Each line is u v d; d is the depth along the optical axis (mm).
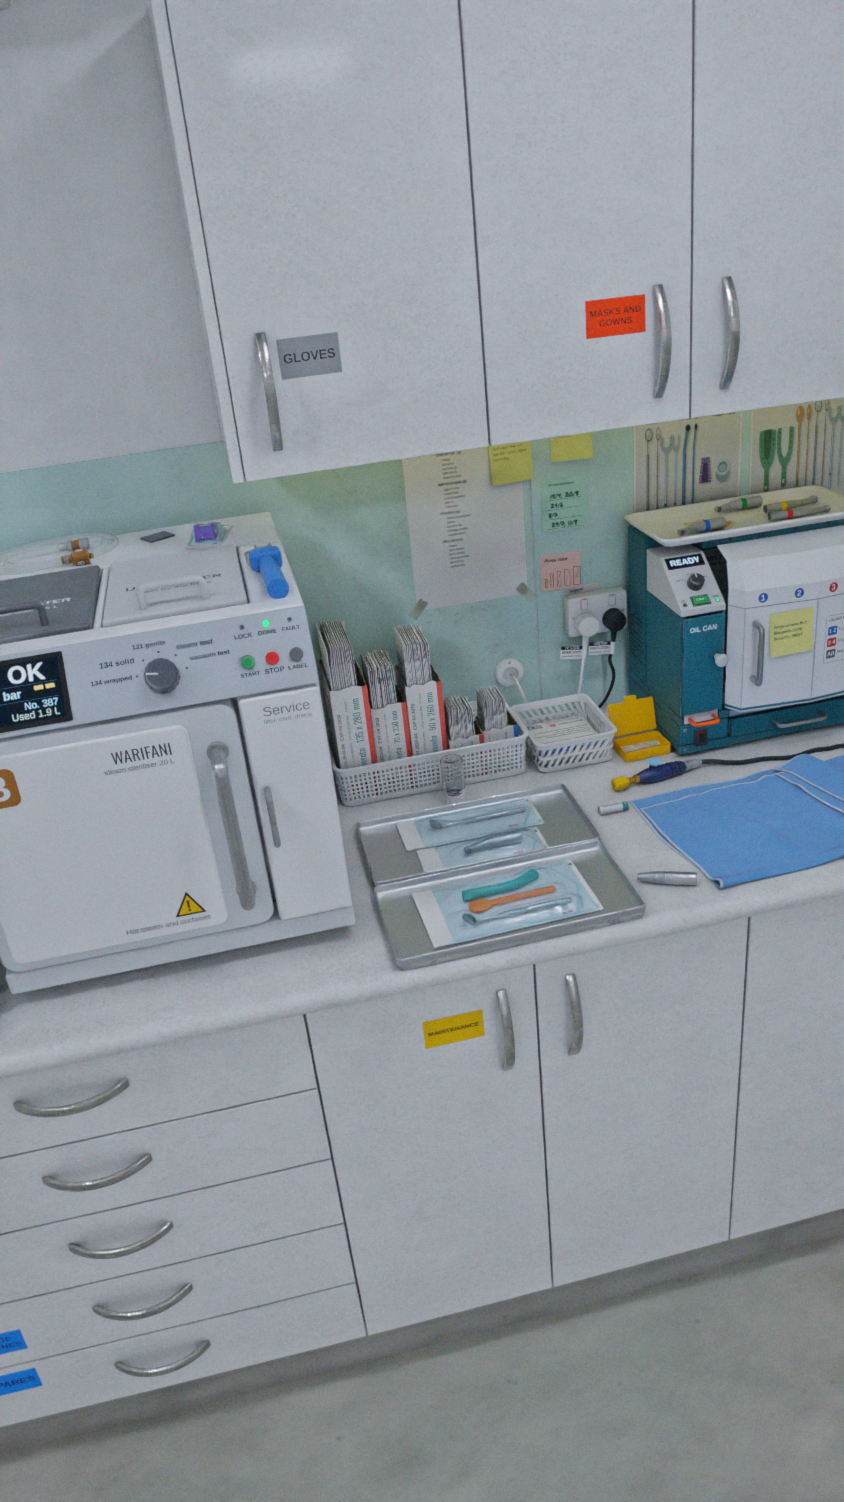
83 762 1332
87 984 1516
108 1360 1709
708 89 1393
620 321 1502
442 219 1396
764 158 1446
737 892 1563
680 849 1667
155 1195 1573
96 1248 1595
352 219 1373
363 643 1980
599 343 1510
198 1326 1717
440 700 1852
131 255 1628
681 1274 2002
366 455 1510
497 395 1512
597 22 1332
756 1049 1709
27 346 1652
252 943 1517
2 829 1348
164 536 1701
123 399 1716
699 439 1943
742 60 1386
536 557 1979
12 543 1770
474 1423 1795
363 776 1860
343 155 1339
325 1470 1748
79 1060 1415
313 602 1926
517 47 1326
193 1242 1632
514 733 1917
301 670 1357
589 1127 1705
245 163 1319
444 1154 1662
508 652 2051
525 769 1945
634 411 1564
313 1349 1803
